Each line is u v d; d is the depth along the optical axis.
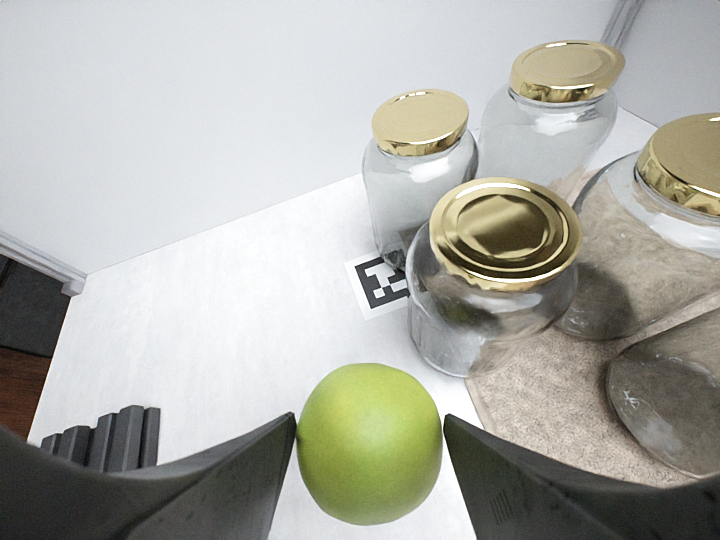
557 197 0.155
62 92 0.283
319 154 0.421
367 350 0.312
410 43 0.340
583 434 0.235
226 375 0.329
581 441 0.233
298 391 0.304
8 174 0.325
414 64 0.360
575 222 0.144
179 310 0.393
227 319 0.370
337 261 0.384
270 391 0.310
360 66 0.344
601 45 0.220
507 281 0.135
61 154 0.325
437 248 0.153
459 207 0.165
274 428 0.101
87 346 0.392
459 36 0.350
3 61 0.255
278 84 0.333
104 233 0.420
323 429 0.113
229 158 0.386
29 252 0.396
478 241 0.151
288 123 0.372
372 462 0.102
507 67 0.400
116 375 0.358
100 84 0.287
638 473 0.217
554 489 0.055
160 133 0.338
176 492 0.054
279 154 0.403
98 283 0.455
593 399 0.246
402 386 0.123
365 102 0.380
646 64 0.383
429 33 0.337
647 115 0.403
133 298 0.422
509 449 0.077
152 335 0.380
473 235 0.153
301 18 0.292
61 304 0.956
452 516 0.228
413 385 0.128
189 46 0.284
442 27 0.336
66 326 0.419
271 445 0.099
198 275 0.421
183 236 0.467
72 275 0.444
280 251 0.414
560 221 0.147
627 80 0.411
